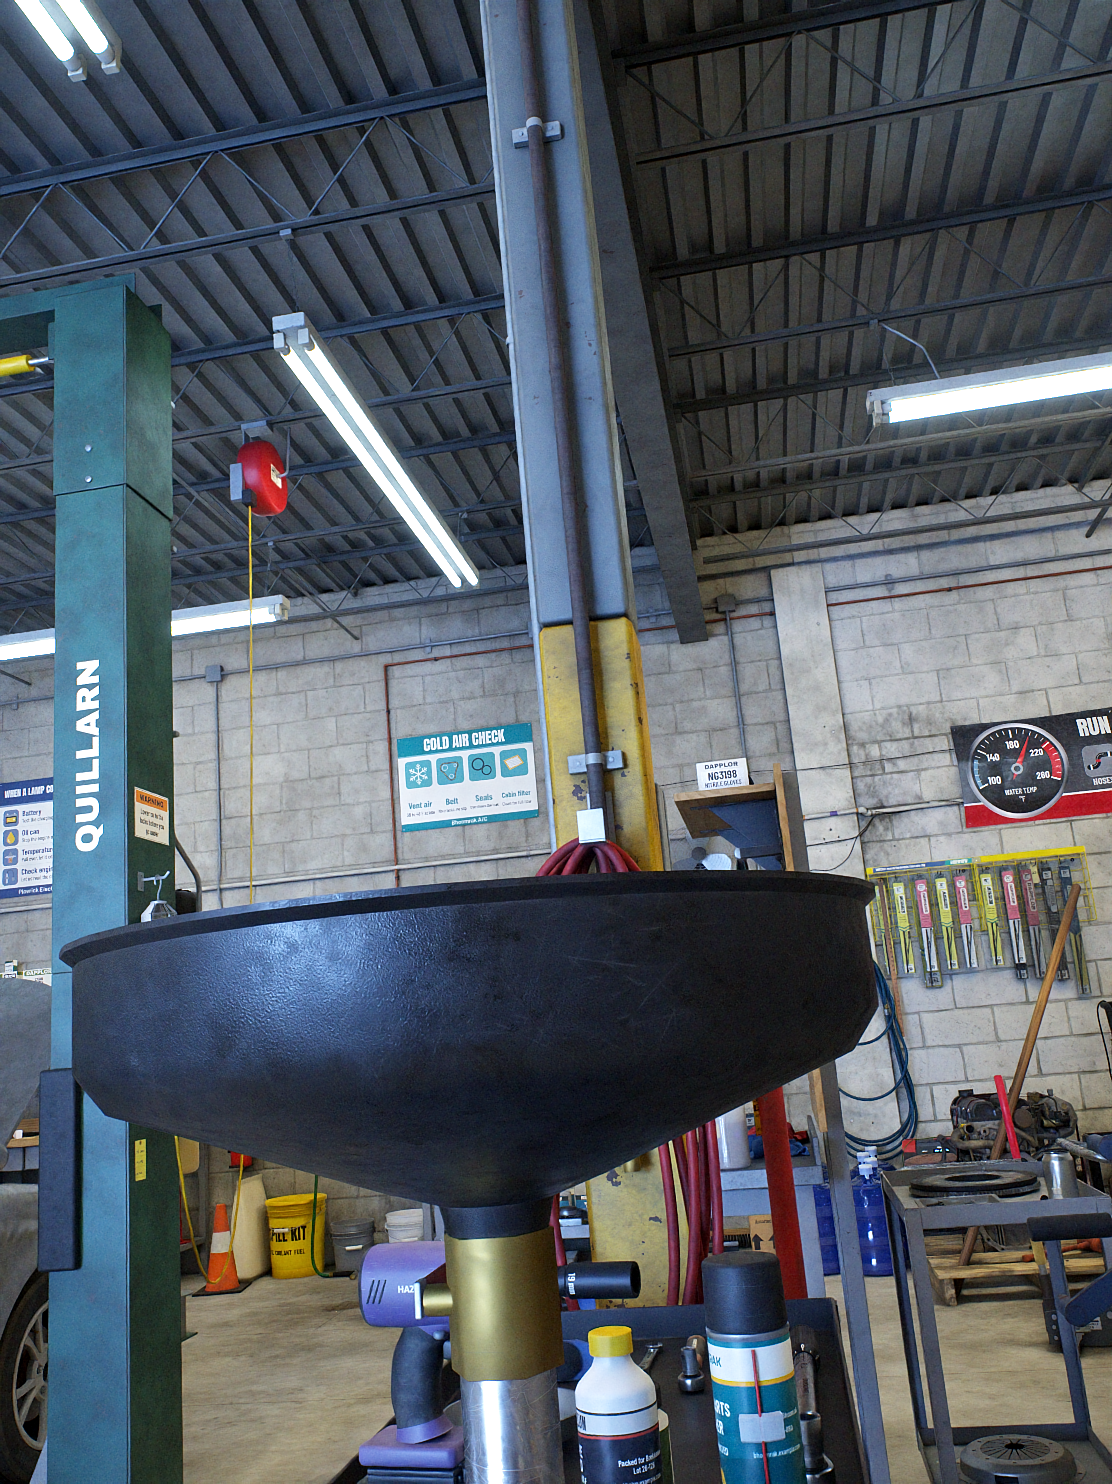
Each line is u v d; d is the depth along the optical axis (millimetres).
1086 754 7326
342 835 8094
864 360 6141
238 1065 480
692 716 7849
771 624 7887
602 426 2169
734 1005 495
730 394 6279
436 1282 670
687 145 3902
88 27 2764
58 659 3561
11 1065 4376
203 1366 5249
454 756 8064
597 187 3604
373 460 4993
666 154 3933
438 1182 570
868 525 7914
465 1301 610
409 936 471
